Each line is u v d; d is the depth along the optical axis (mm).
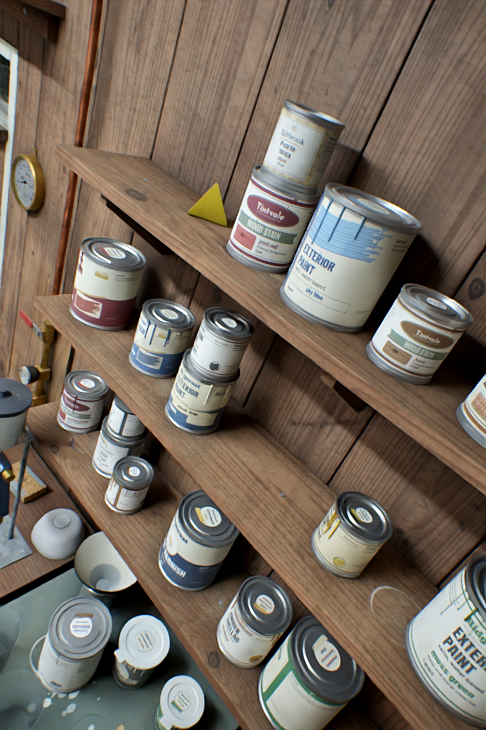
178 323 773
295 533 640
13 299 1312
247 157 719
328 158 562
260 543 614
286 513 662
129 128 876
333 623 559
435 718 513
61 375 1199
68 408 992
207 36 726
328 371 496
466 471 425
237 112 716
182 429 721
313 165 554
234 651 748
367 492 694
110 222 968
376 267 505
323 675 664
